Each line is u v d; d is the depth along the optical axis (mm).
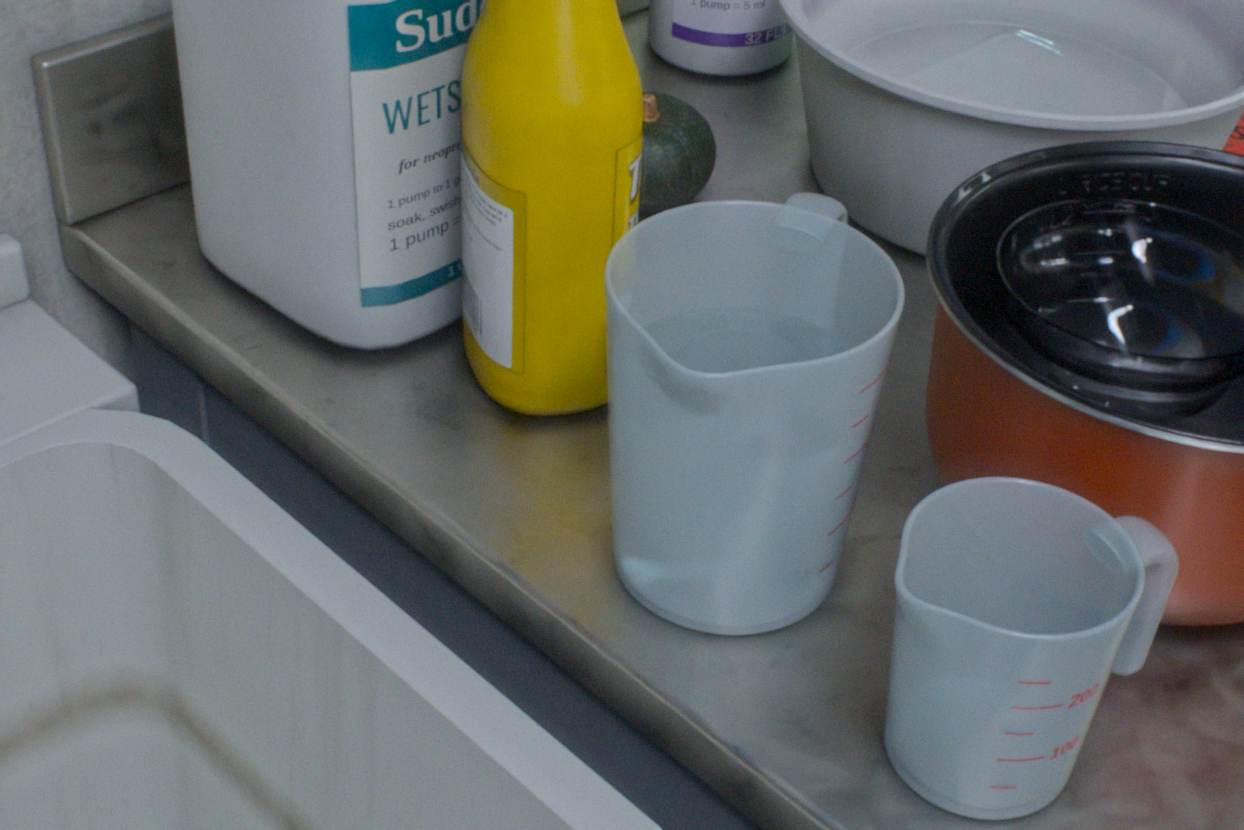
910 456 802
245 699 841
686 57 1070
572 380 797
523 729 706
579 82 718
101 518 856
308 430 810
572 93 718
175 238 913
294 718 810
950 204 742
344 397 817
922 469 795
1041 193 782
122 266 892
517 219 747
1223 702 693
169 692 902
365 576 854
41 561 854
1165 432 628
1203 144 884
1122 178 789
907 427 819
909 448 807
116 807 950
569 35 714
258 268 851
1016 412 673
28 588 855
